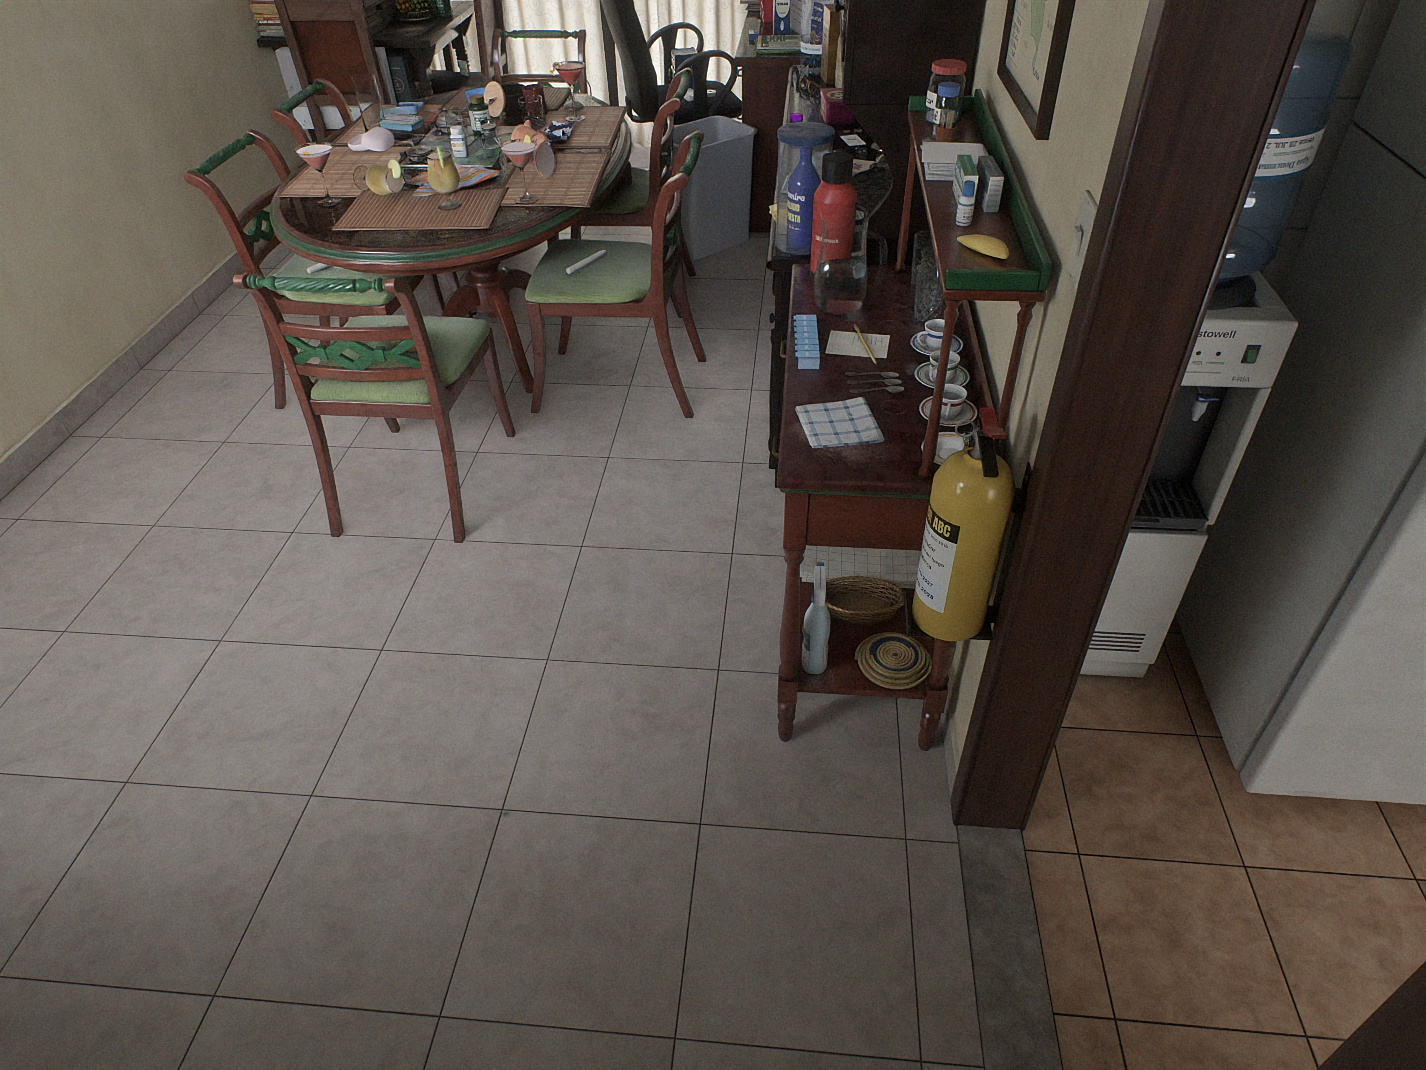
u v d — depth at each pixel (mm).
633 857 2011
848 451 1754
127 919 1931
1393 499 1600
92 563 2770
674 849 2024
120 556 2791
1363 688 1808
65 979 1841
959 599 1628
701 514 2881
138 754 2245
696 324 3797
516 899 1945
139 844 2062
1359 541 1679
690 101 4524
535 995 1797
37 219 3107
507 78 4183
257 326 3862
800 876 1970
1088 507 1468
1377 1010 590
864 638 2206
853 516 1762
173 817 2111
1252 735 2029
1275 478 1982
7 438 3028
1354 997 1763
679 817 2082
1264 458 2032
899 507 1738
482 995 1799
